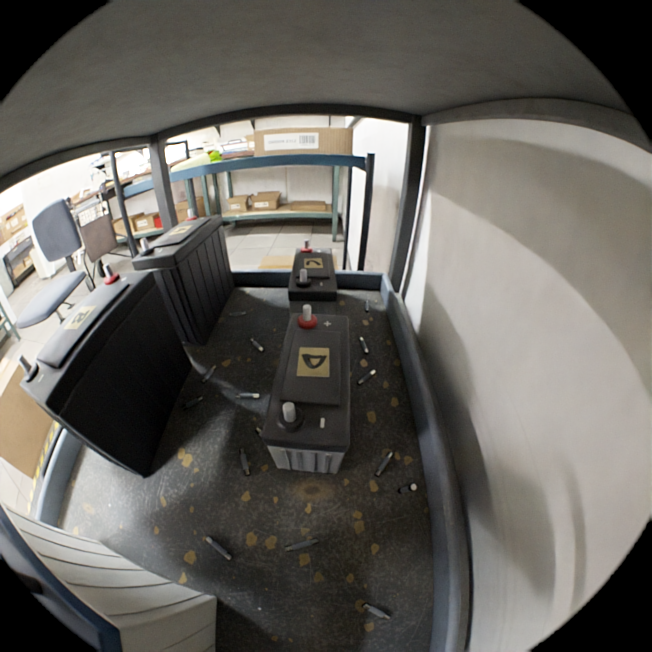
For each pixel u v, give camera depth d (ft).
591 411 0.247
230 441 0.803
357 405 0.933
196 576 0.398
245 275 1.579
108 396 0.519
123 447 0.548
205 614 0.251
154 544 0.449
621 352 0.179
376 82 0.517
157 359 0.787
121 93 0.266
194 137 6.144
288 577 0.442
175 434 0.799
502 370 0.638
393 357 1.129
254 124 5.985
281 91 0.671
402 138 1.442
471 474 0.696
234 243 6.929
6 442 0.904
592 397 0.253
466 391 0.856
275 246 6.594
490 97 0.340
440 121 0.723
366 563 0.474
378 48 0.265
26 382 0.303
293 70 0.445
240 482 0.686
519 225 0.517
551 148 0.272
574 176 0.236
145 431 0.678
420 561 0.451
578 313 0.322
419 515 0.580
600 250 0.224
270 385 1.008
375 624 0.288
